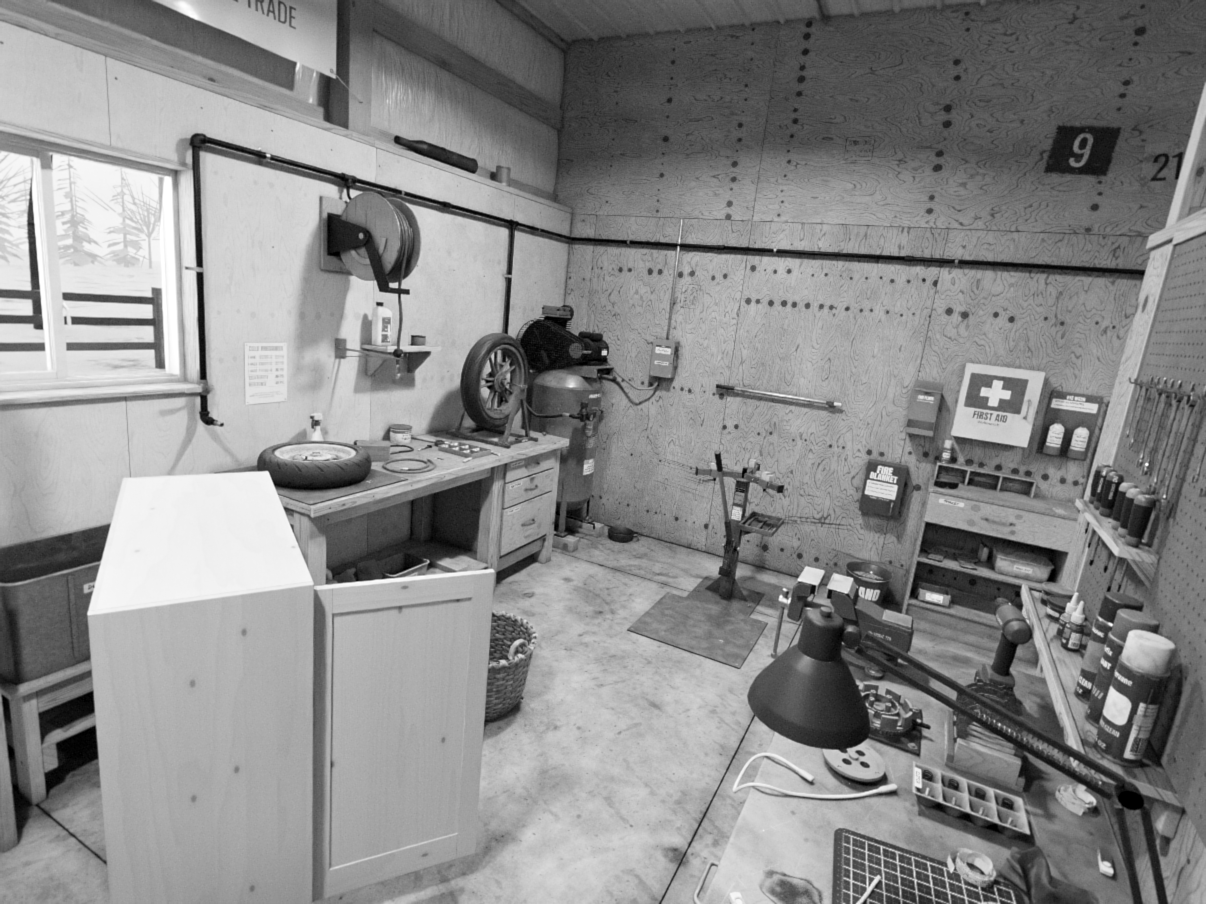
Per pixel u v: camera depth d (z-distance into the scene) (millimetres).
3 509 2226
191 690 1457
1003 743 1375
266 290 2927
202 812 1535
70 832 2029
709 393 4763
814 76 4135
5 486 2219
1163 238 1694
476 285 4207
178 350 2753
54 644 2091
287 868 1686
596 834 2231
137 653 1382
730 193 4481
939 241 3955
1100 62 3490
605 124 4822
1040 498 3864
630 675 3214
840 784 1290
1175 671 1081
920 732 1475
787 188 4308
